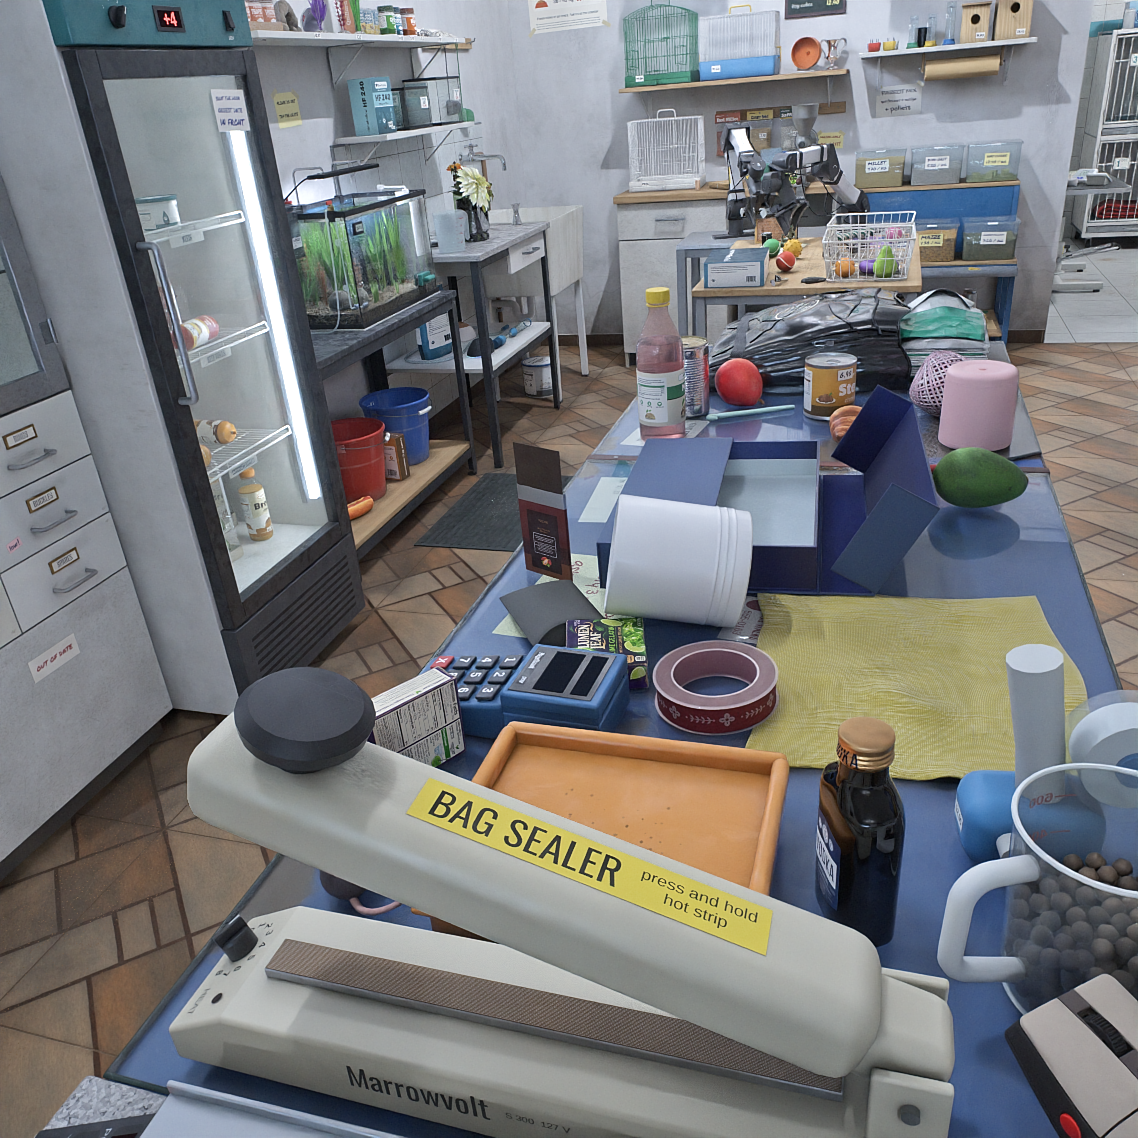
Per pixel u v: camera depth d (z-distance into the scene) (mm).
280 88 3265
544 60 5147
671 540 866
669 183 4904
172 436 2104
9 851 1986
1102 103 6691
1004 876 481
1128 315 5411
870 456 1216
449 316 3727
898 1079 403
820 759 743
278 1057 514
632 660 839
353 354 3009
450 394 4700
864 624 916
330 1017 511
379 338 3157
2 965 1834
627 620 905
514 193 5335
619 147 5236
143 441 2131
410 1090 491
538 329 4403
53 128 1844
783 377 1576
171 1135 399
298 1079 519
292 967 533
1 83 1833
